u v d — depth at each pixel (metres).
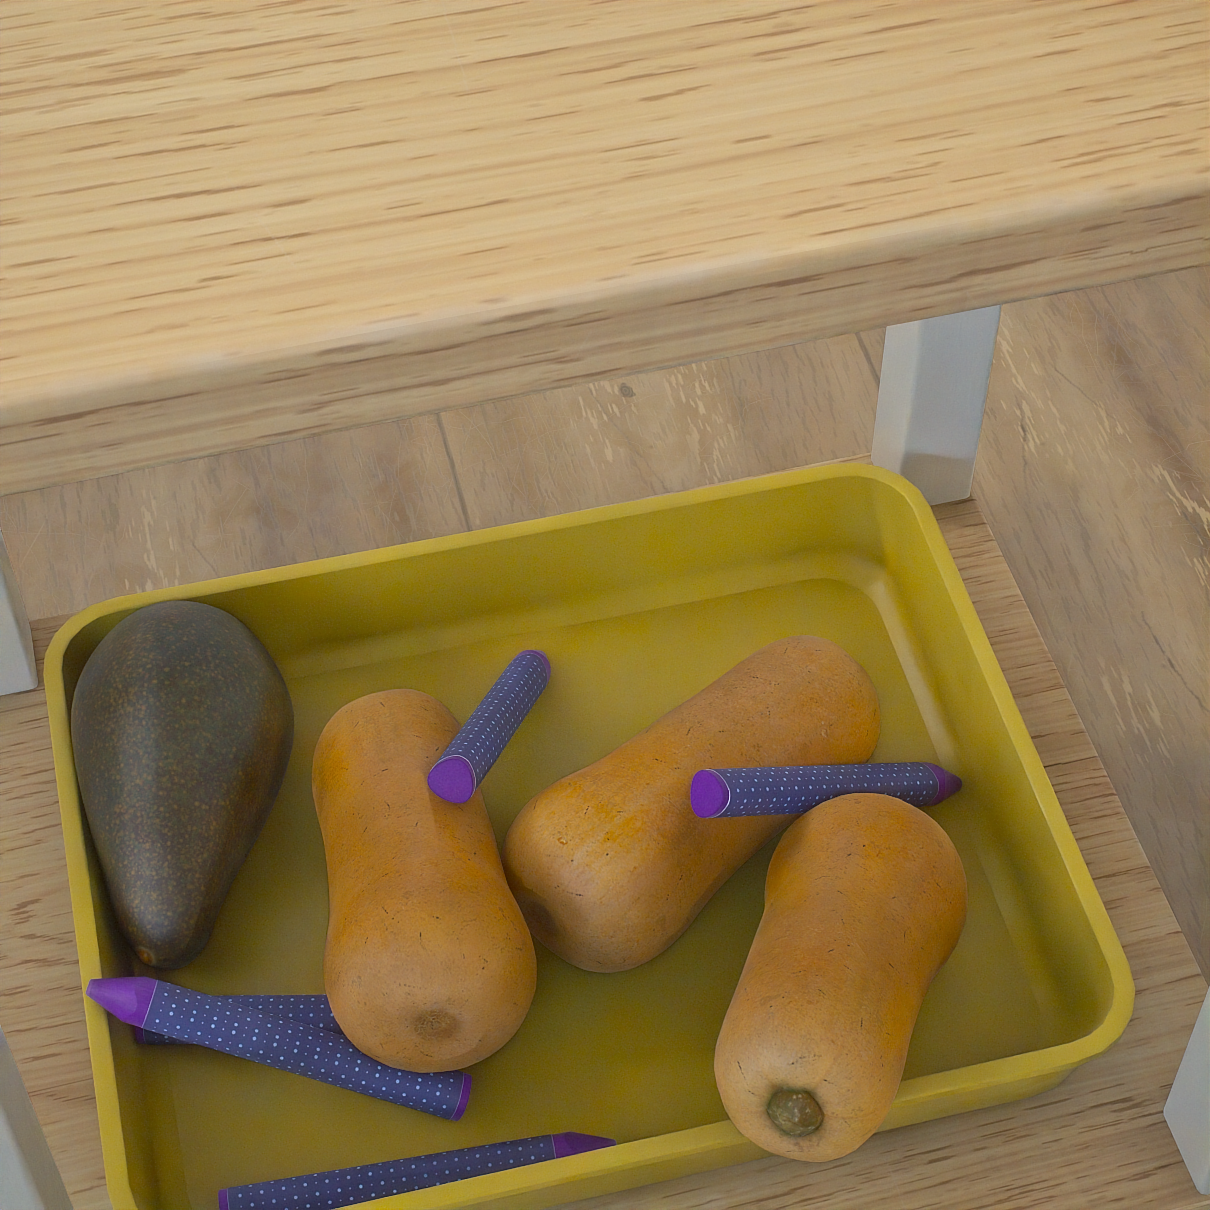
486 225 0.346
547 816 0.694
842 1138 0.615
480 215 0.347
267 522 1.025
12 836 0.759
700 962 0.725
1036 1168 0.688
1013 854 0.739
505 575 0.794
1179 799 0.935
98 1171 0.688
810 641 0.746
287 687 0.790
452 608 0.798
